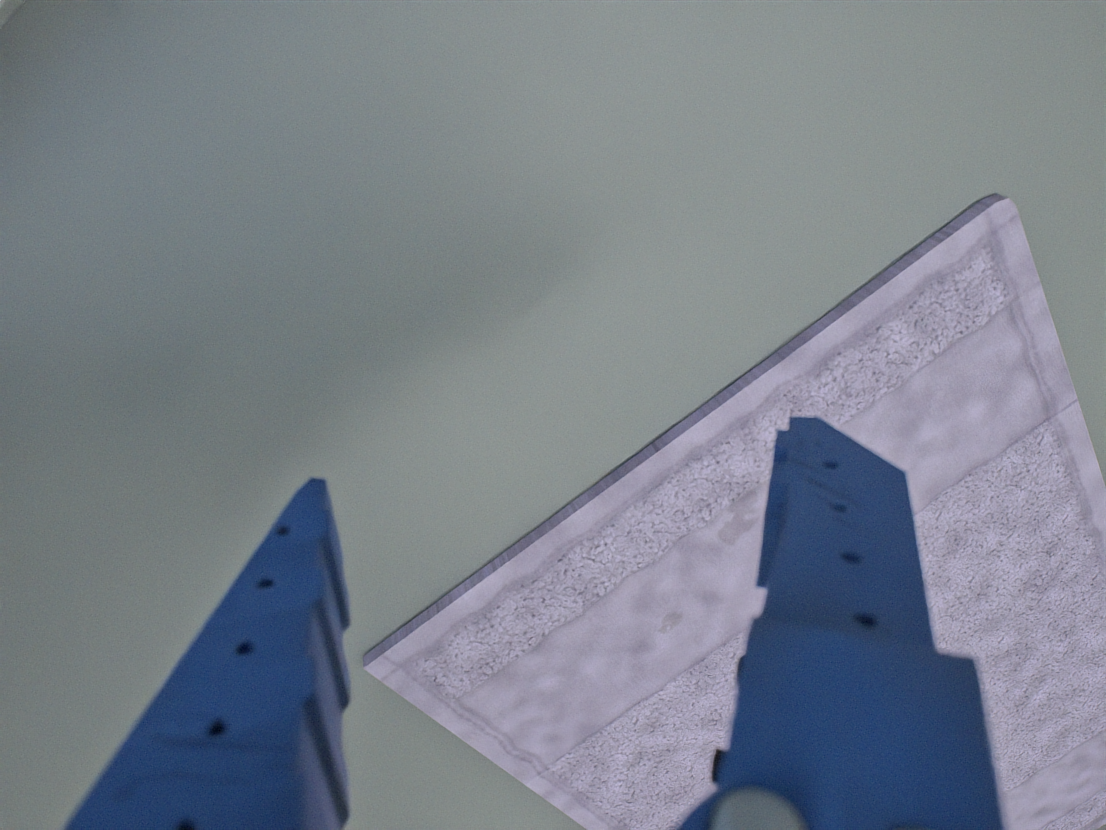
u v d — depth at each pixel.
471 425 0.179
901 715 0.058
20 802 0.199
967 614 0.247
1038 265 0.195
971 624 0.250
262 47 0.135
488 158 0.152
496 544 0.197
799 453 0.107
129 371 0.155
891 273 0.184
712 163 0.163
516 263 0.164
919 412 0.203
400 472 0.180
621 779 0.245
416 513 0.187
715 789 0.053
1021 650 0.263
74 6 0.126
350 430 0.173
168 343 0.155
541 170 0.156
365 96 0.142
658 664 0.225
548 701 0.221
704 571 0.212
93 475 0.164
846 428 0.200
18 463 0.159
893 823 0.051
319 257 0.154
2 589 0.171
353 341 0.163
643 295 0.174
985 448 0.215
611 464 0.193
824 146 0.167
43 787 0.199
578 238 0.164
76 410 0.157
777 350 0.189
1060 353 0.205
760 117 0.161
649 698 0.231
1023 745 0.292
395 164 0.149
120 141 0.137
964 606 0.245
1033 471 0.224
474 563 0.198
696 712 0.239
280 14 0.133
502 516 0.193
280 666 0.078
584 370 0.179
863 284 0.186
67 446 0.159
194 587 0.182
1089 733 0.299
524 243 0.162
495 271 0.163
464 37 0.142
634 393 0.185
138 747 0.071
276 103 0.139
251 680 0.077
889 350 0.192
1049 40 0.168
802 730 0.057
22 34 0.126
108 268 0.146
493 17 0.141
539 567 0.198
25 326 0.147
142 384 0.157
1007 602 0.249
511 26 0.142
